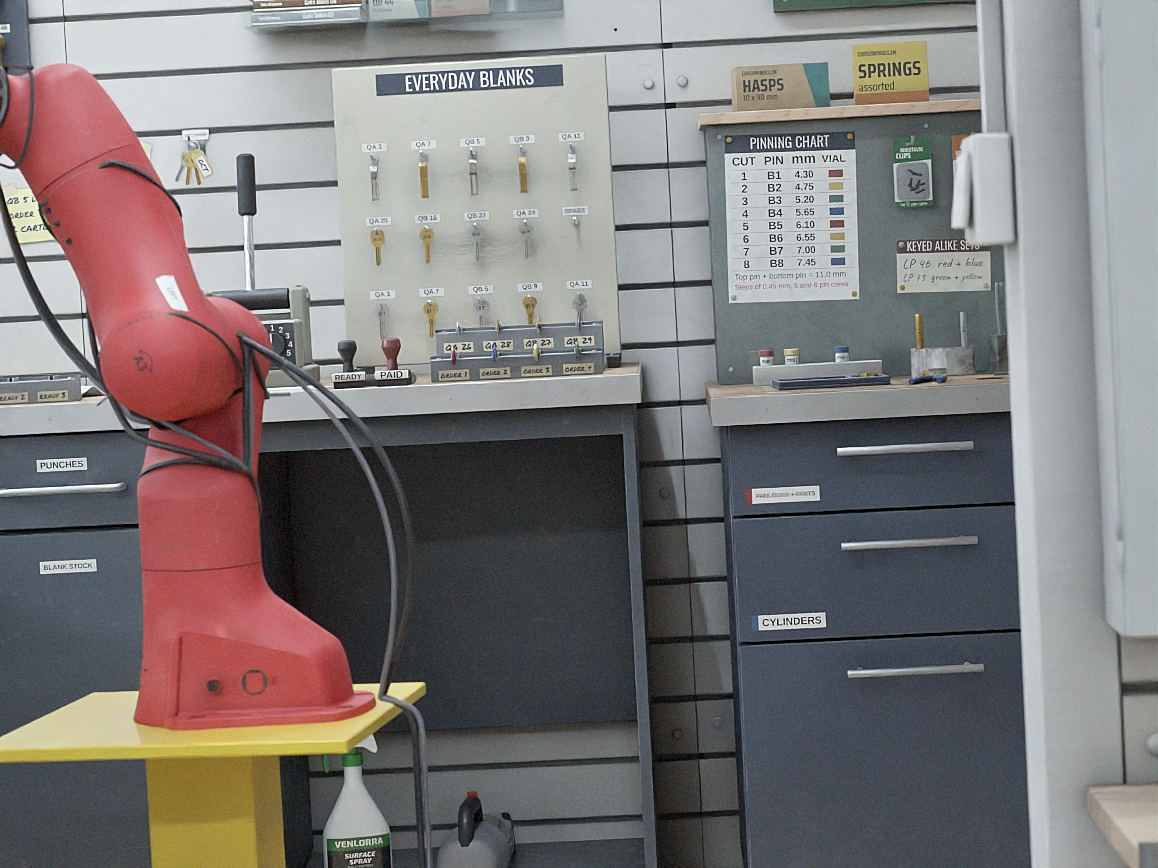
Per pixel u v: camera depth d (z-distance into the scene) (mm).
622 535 4876
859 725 4357
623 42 4882
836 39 4877
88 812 4387
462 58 4901
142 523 2679
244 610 2657
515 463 4874
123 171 2660
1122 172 2039
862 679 4353
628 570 4879
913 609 4346
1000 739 4352
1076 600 2160
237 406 2704
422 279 4677
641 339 4907
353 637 4898
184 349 2575
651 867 4390
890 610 4347
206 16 4899
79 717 2739
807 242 4698
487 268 4673
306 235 4914
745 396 4306
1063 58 2139
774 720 4360
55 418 4339
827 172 4691
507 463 4875
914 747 4357
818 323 4706
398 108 4664
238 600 2659
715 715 4938
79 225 2653
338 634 4898
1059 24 2137
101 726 2674
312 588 4895
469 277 4675
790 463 4339
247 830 2663
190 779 2668
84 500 4362
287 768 4685
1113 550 2099
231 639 2642
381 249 4677
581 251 4668
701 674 4935
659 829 4951
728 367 4714
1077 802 2168
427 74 4659
